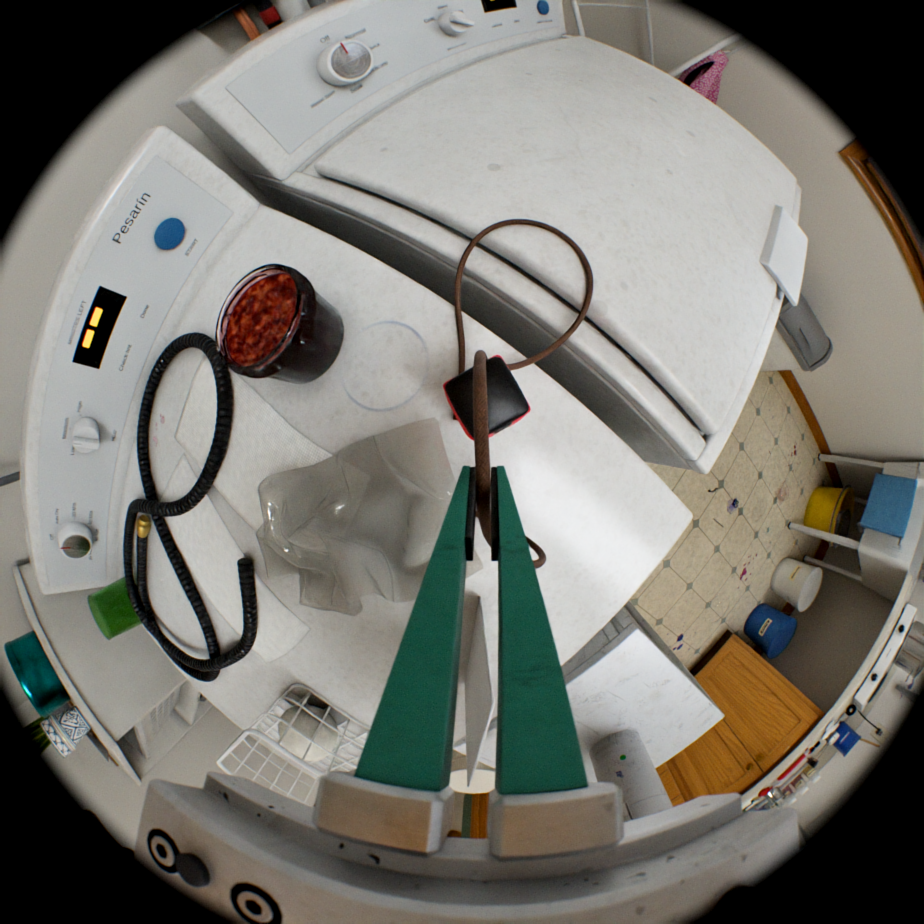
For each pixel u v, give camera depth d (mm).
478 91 174
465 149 188
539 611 57
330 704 261
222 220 194
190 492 231
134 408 234
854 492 843
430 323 223
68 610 200
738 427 1063
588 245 193
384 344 226
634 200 184
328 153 192
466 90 174
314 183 212
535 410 224
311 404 234
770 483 1070
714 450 217
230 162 233
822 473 1029
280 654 260
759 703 625
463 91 175
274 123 141
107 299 133
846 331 471
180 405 243
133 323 179
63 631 163
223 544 252
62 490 158
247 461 241
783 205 155
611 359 217
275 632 258
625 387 221
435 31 109
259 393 235
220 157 209
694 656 1177
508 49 169
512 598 61
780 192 151
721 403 198
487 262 215
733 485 1089
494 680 248
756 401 1041
